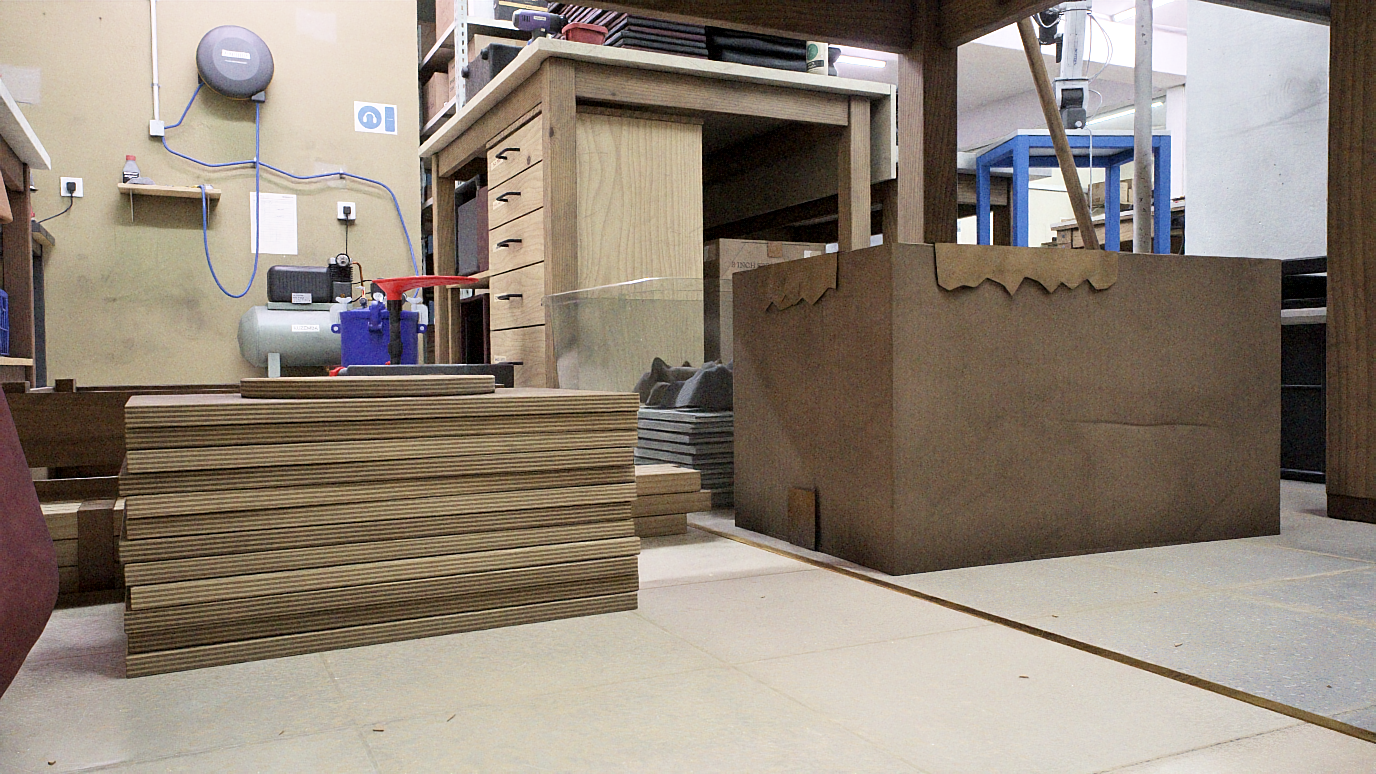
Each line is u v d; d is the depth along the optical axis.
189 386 1.200
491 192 3.134
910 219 1.686
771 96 2.886
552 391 0.765
